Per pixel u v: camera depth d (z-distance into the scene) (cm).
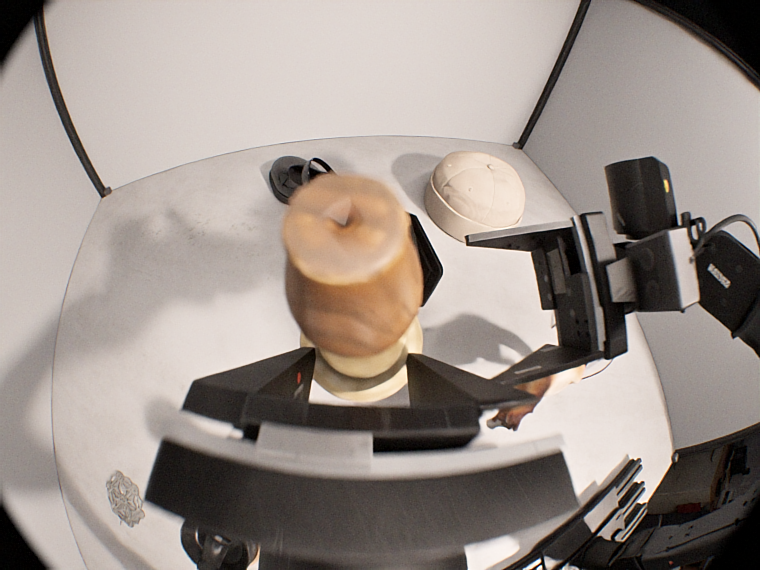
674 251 7.4
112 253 36.6
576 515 24.0
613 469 28.0
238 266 39.9
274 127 54.2
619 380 37.9
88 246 36.1
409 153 62.4
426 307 40.9
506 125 69.3
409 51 45.0
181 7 19.8
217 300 36.4
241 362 32.5
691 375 29.0
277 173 45.0
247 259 40.8
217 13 25.0
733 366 16.6
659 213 11.7
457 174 42.8
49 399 17.9
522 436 31.8
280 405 5.0
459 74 52.1
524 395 6.2
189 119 42.8
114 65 21.1
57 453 14.0
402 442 5.1
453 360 37.0
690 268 7.0
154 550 13.7
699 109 15.9
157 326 32.3
